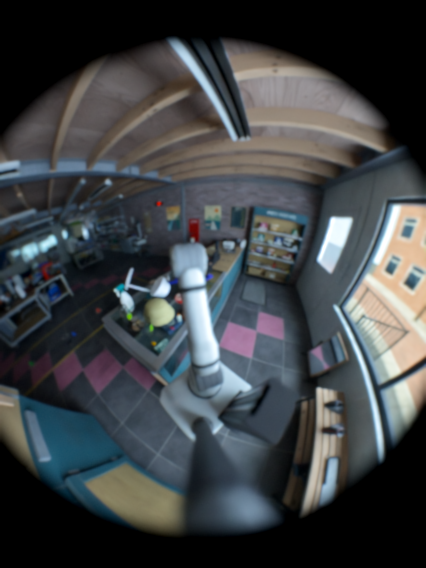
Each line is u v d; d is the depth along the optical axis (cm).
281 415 14.3
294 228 226.8
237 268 269.0
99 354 131.2
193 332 30.3
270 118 41.4
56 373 85.0
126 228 493.6
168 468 38.2
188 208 330.2
